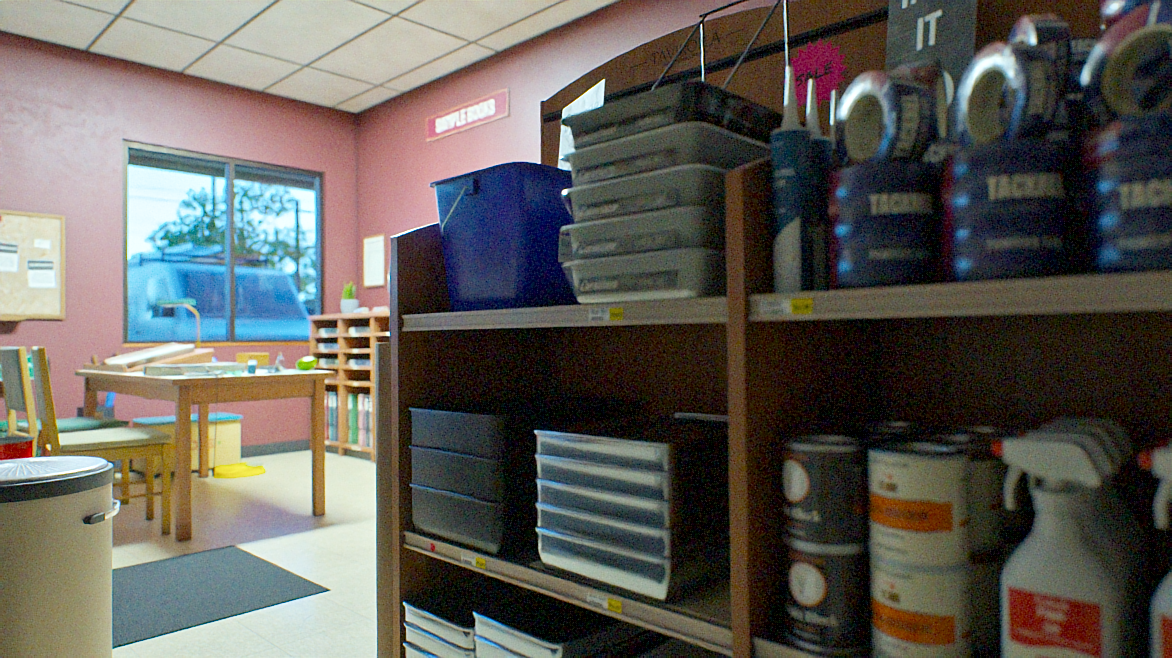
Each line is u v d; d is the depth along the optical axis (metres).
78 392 5.137
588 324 1.147
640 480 1.071
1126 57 0.747
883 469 0.852
